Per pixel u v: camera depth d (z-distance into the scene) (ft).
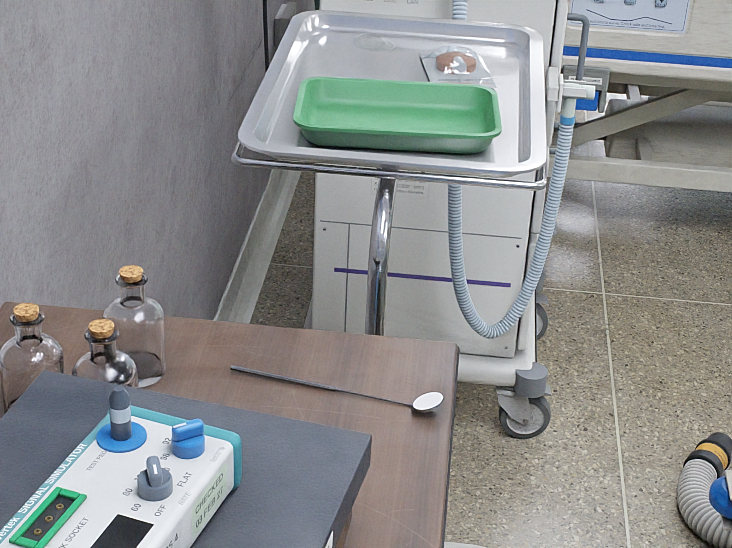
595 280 10.084
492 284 7.795
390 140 4.728
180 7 6.989
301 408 3.571
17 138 4.655
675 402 8.727
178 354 3.771
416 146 4.744
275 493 2.834
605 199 11.297
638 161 10.210
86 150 5.506
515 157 4.791
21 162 4.719
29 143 4.786
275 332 3.894
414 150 4.766
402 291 7.886
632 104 11.060
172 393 3.605
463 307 7.377
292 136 4.865
